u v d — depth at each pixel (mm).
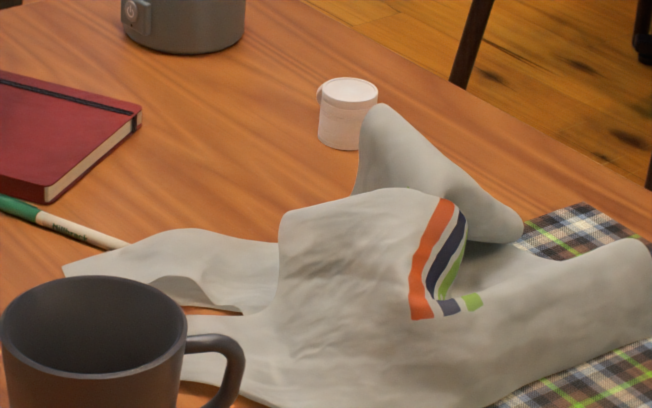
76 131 1144
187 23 1276
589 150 2836
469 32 2864
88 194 1103
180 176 1132
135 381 788
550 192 1148
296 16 1371
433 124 1223
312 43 1328
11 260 1029
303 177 1143
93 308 857
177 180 1127
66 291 849
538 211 1125
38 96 1185
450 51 3138
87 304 856
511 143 1206
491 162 1179
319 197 1121
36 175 1089
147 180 1124
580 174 1173
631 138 2884
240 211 1098
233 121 1206
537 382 955
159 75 1261
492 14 3299
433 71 3058
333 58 1307
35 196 1085
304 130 1201
